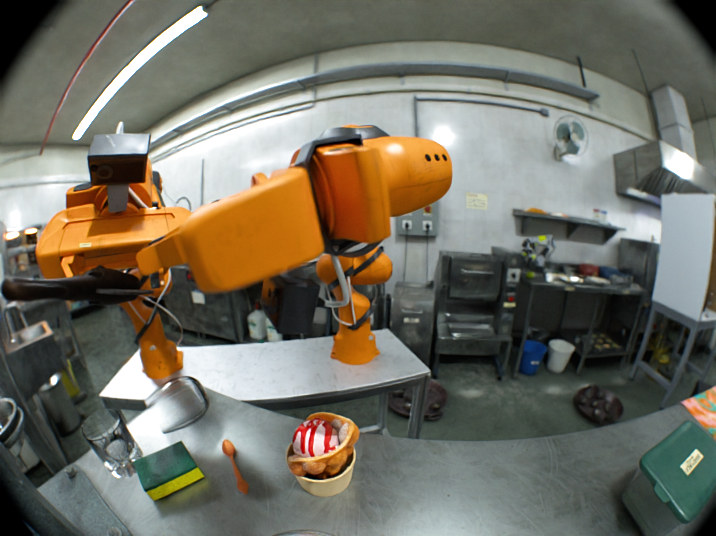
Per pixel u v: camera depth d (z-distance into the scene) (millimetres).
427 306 1854
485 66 1648
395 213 247
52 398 600
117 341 2100
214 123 2616
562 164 1881
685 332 1478
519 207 2118
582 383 1550
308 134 2410
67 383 923
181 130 2695
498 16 1205
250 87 2396
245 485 251
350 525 211
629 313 1624
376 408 1630
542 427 1221
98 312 2891
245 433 358
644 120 1315
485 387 1775
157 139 2702
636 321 1420
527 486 229
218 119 2590
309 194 124
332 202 180
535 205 2069
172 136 2823
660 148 904
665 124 1039
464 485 261
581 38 1000
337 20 1554
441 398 1690
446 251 2232
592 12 595
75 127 1603
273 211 107
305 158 167
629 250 1649
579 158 1802
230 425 370
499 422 1365
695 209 640
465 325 2018
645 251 1392
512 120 1910
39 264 91
